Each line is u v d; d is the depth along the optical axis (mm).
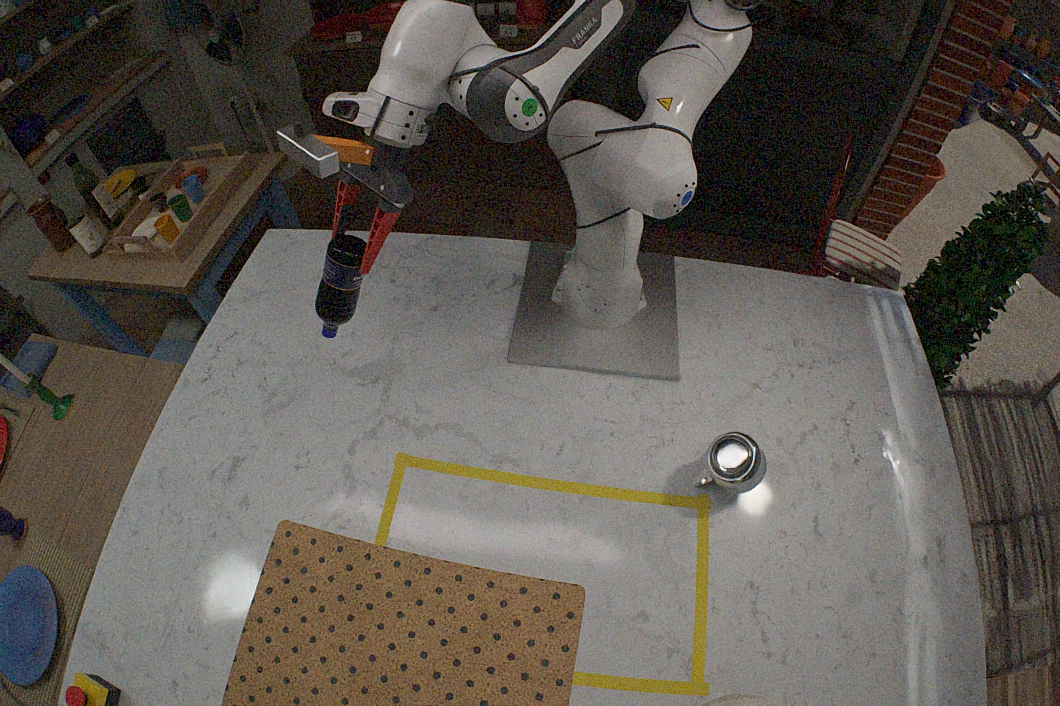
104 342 2059
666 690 571
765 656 585
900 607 598
